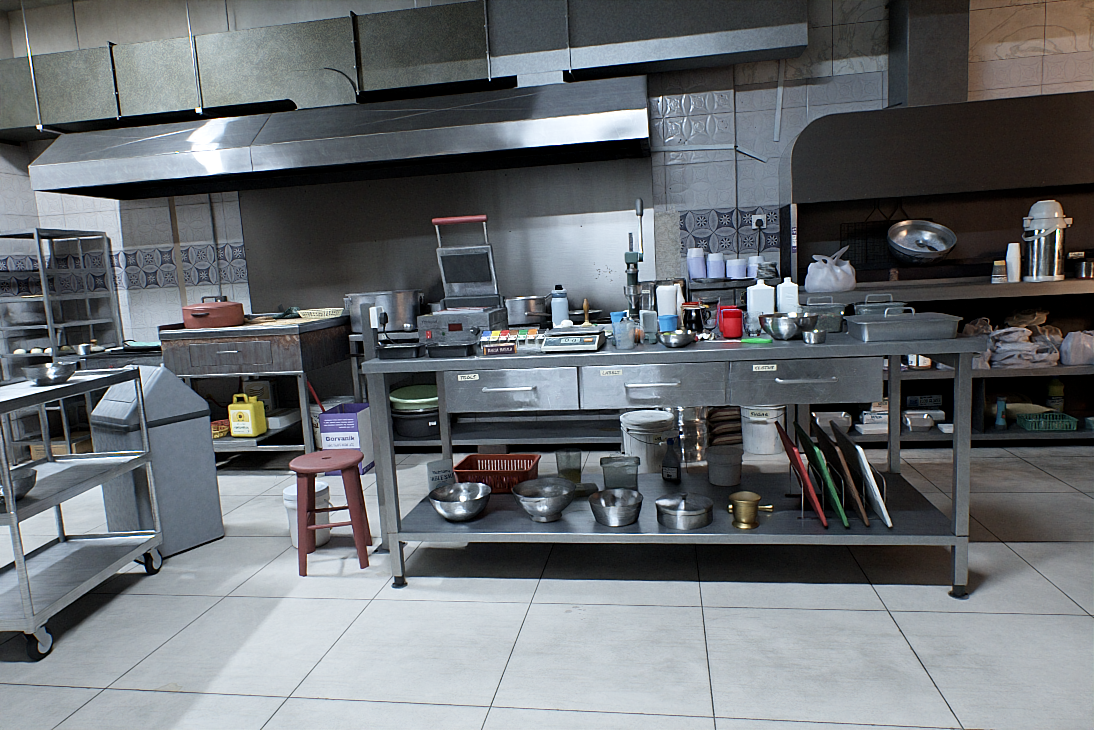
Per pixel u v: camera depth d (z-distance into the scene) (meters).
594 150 4.699
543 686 2.015
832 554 2.778
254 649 2.312
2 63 4.796
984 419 4.305
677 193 4.626
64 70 4.730
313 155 4.216
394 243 5.018
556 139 3.978
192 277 5.311
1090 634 2.116
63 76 4.738
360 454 2.974
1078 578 2.467
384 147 4.142
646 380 2.414
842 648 2.119
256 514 3.666
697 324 2.853
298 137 4.248
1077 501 3.184
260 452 5.011
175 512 3.147
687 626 2.298
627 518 2.599
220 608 2.620
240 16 4.966
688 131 4.560
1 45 5.188
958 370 2.282
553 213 4.809
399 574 2.700
